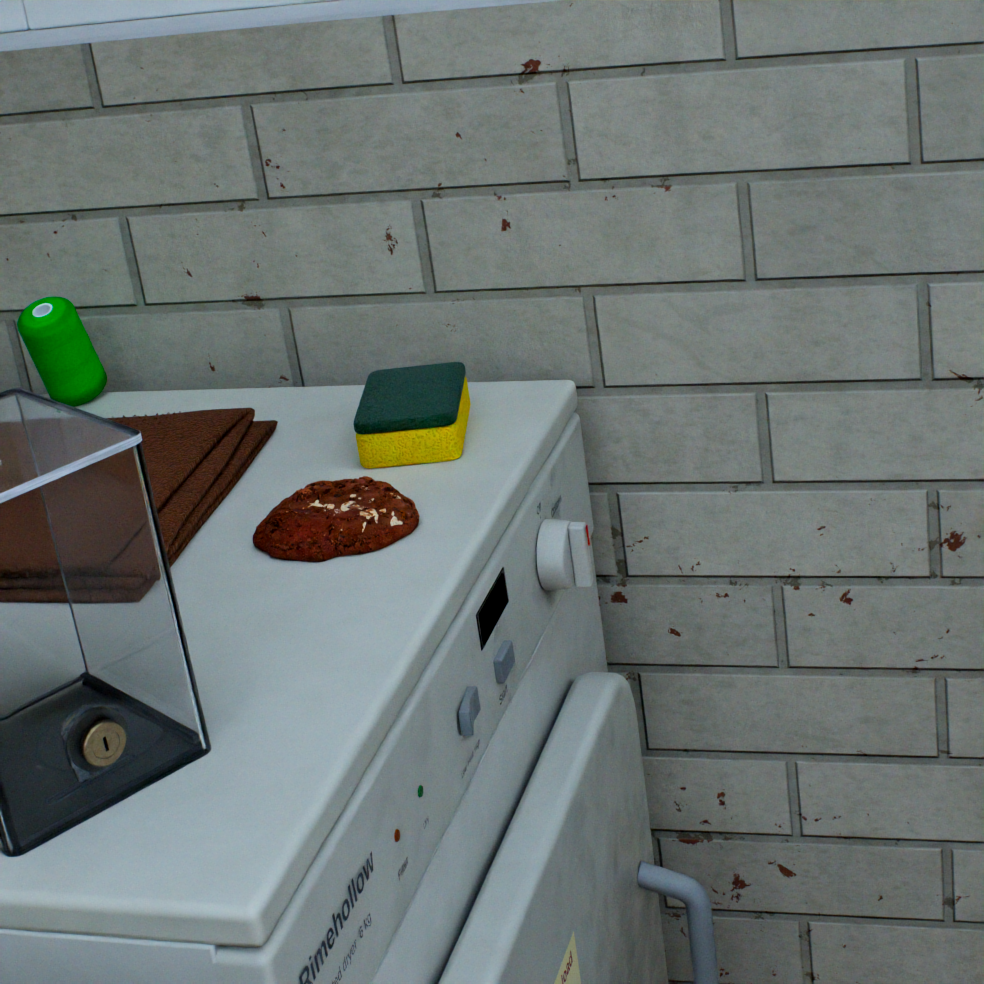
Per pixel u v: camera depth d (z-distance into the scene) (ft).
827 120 4.041
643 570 4.632
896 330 4.201
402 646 3.299
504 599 3.780
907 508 4.378
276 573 3.626
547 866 3.685
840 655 4.589
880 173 4.060
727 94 4.074
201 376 4.725
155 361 4.741
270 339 4.628
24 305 4.772
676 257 4.264
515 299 4.412
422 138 4.301
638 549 4.610
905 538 4.412
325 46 4.267
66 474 2.770
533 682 4.031
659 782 4.887
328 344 4.592
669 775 4.869
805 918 4.951
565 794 3.864
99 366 4.607
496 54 4.171
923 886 4.812
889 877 4.828
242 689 3.237
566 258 4.335
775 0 3.960
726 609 4.618
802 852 4.864
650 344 4.372
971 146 3.983
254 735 3.094
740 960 5.066
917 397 4.256
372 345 4.562
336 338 4.579
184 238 4.571
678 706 4.773
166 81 4.406
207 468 3.990
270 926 2.703
